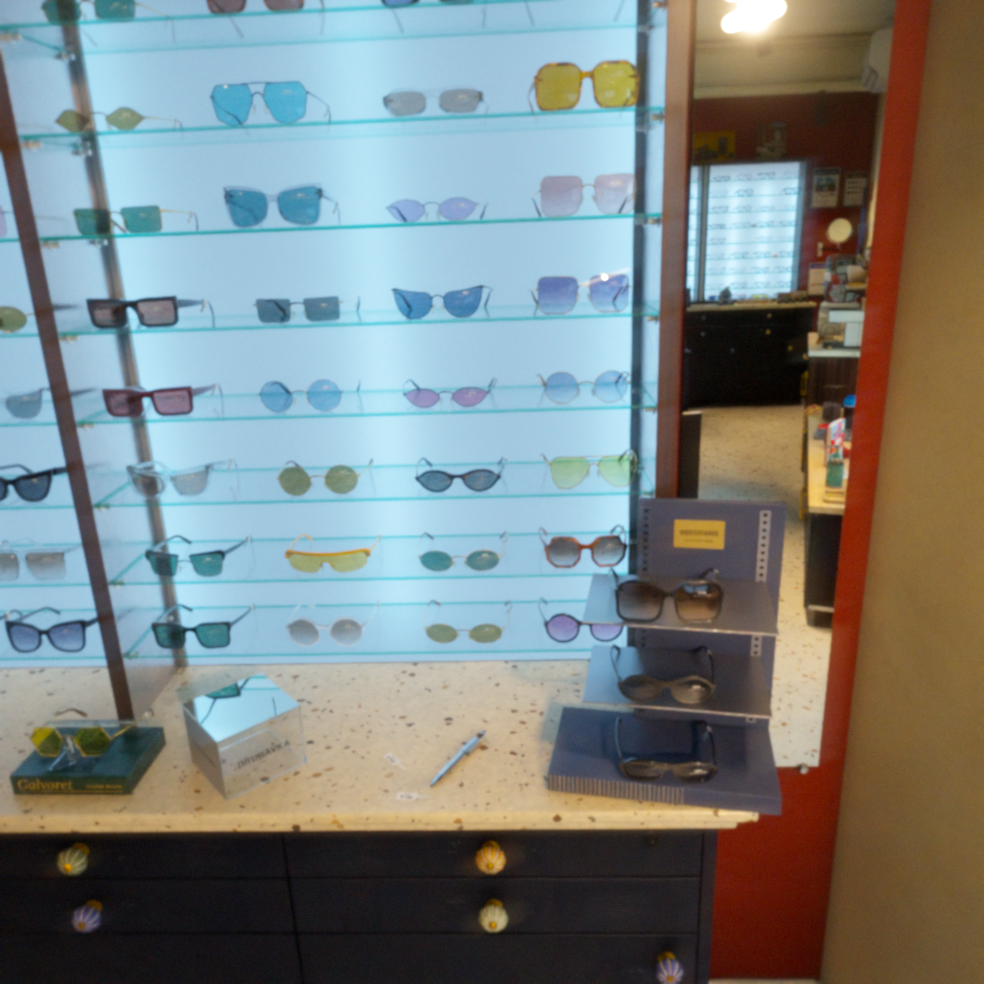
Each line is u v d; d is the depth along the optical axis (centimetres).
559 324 133.7
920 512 135.0
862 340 136.5
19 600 153.0
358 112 124.9
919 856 145.0
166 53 123.3
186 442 142.3
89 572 128.9
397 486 143.4
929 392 130.1
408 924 125.6
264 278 133.1
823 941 176.1
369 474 142.9
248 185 128.7
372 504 144.6
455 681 147.0
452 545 146.5
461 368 136.6
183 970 130.1
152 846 122.7
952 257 122.8
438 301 133.3
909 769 144.7
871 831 156.7
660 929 124.2
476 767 123.6
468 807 115.2
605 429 138.9
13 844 123.5
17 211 112.2
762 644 120.9
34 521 147.9
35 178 112.8
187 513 146.4
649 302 122.0
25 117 110.8
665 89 104.8
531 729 132.3
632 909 123.2
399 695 143.4
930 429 130.9
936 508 131.6
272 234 130.9
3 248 133.1
